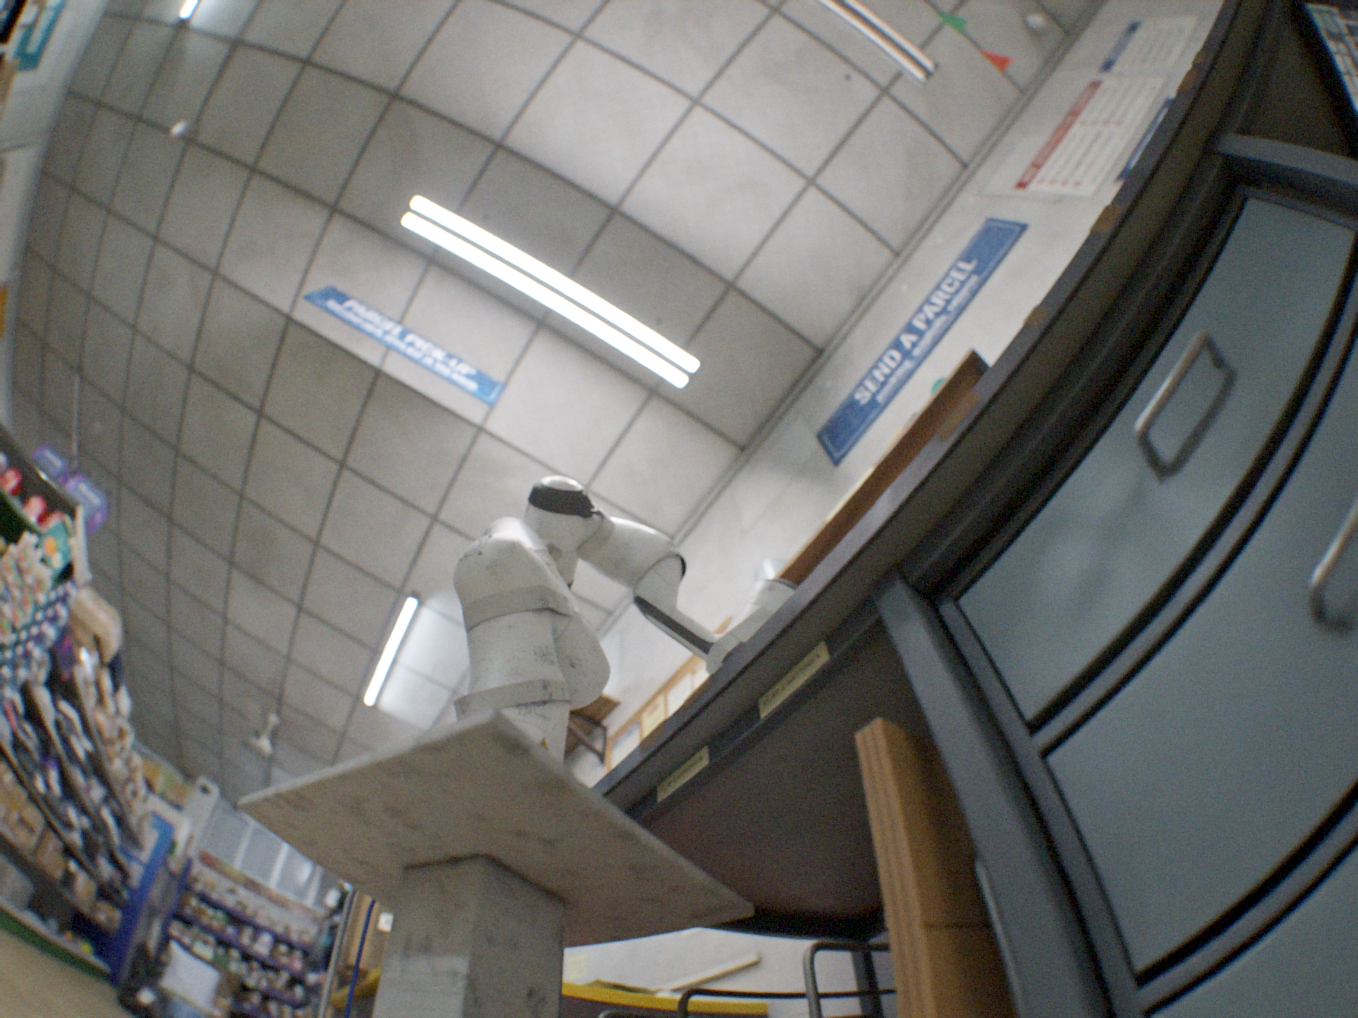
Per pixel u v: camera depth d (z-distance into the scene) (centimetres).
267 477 283.0
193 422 261.3
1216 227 28.6
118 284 208.7
